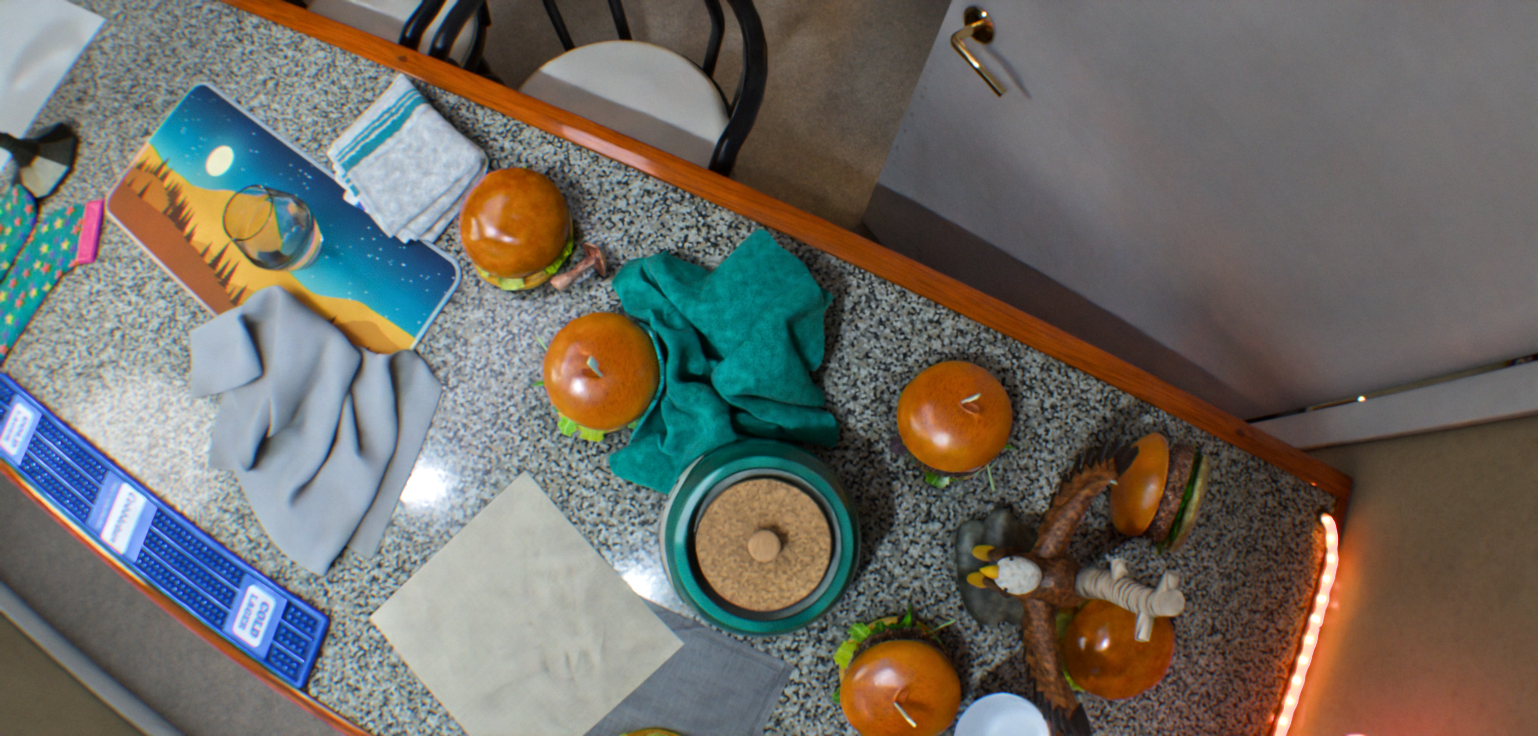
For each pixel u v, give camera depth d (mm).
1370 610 636
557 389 587
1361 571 675
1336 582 705
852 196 1900
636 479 643
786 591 496
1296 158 687
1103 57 840
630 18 1954
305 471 596
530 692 596
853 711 568
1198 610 693
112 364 602
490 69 1230
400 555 610
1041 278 1315
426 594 604
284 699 1409
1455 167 527
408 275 670
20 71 656
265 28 717
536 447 653
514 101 728
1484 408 578
